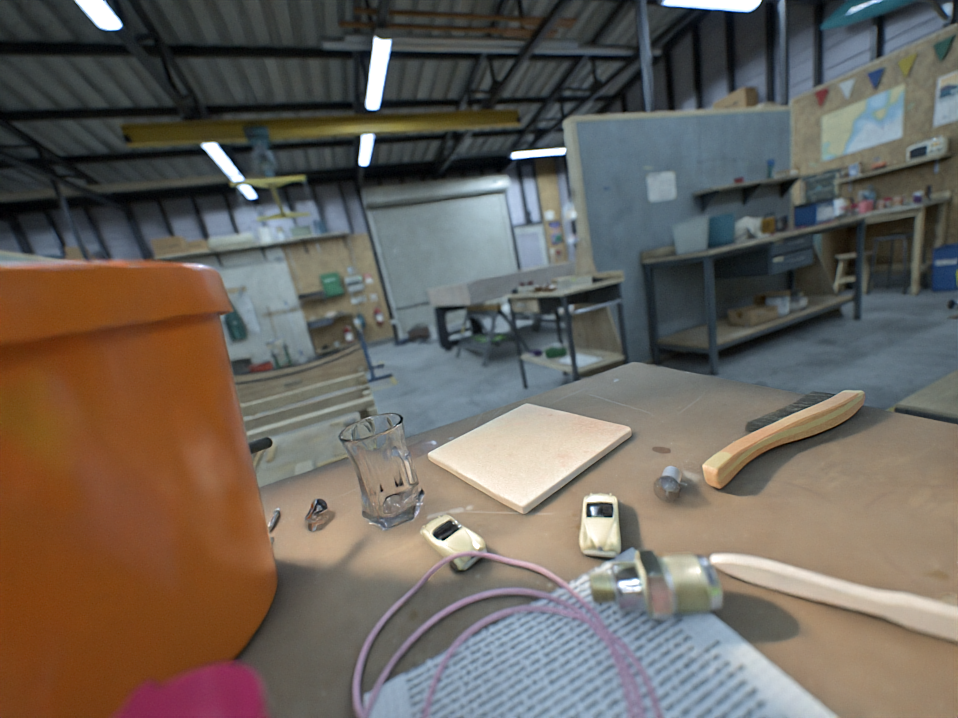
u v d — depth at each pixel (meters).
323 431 2.634
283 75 4.715
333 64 4.649
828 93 4.251
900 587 0.222
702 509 0.316
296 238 7.044
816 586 0.220
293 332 7.543
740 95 4.812
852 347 2.690
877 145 4.003
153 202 6.504
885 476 0.312
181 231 6.708
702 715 0.181
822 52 4.275
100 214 6.269
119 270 0.192
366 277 7.911
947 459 0.317
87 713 0.198
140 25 3.636
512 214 9.055
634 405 0.550
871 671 0.185
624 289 2.978
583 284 2.532
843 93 4.138
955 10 3.381
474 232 8.627
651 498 0.343
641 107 6.640
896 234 3.956
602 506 0.325
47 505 0.177
